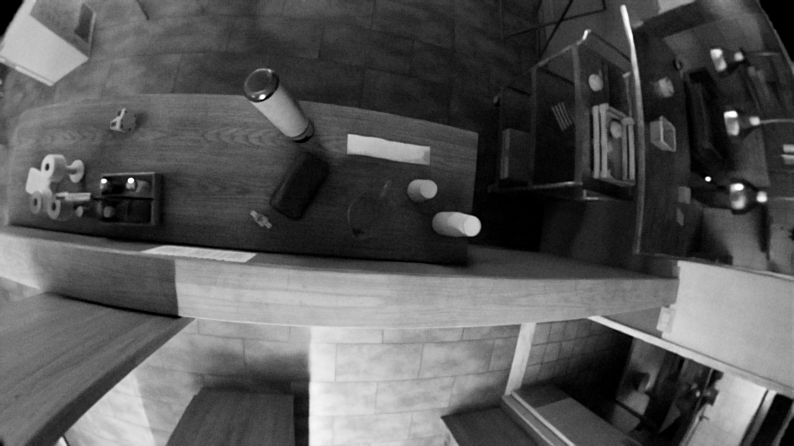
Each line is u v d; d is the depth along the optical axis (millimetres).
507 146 1673
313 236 789
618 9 1141
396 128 816
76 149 563
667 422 1743
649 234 1071
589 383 2485
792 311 336
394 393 1898
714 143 1449
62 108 519
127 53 1203
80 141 564
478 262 1038
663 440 2553
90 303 434
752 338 532
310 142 760
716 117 1368
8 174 944
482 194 1906
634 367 2370
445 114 1785
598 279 775
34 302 321
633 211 1247
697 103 1335
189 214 695
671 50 1180
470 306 650
